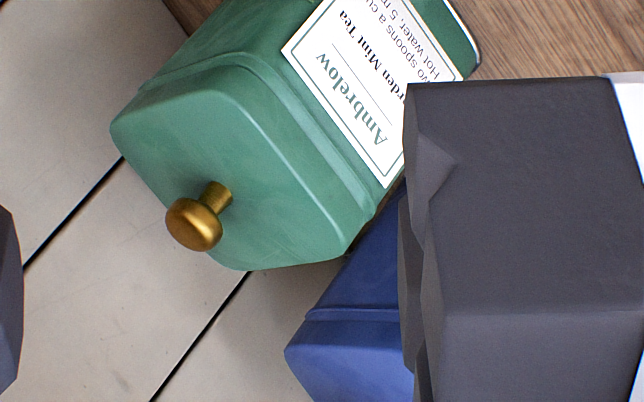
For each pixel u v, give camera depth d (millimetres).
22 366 557
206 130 467
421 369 61
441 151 56
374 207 488
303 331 559
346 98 482
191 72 480
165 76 499
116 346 591
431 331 54
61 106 584
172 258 618
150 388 601
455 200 54
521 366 52
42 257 569
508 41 529
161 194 518
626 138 56
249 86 454
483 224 53
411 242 66
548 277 51
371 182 486
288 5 480
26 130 570
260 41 468
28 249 565
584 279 50
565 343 51
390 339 519
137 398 596
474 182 55
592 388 53
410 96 61
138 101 495
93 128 594
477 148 56
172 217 475
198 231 472
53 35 585
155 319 607
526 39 523
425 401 60
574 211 53
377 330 528
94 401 580
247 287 648
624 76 60
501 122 57
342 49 484
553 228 52
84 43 596
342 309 554
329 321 553
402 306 69
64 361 571
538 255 51
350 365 536
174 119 474
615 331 50
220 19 518
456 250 52
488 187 54
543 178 55
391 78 500
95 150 594
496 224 53
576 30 505
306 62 471
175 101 467
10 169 563
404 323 68
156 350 606
